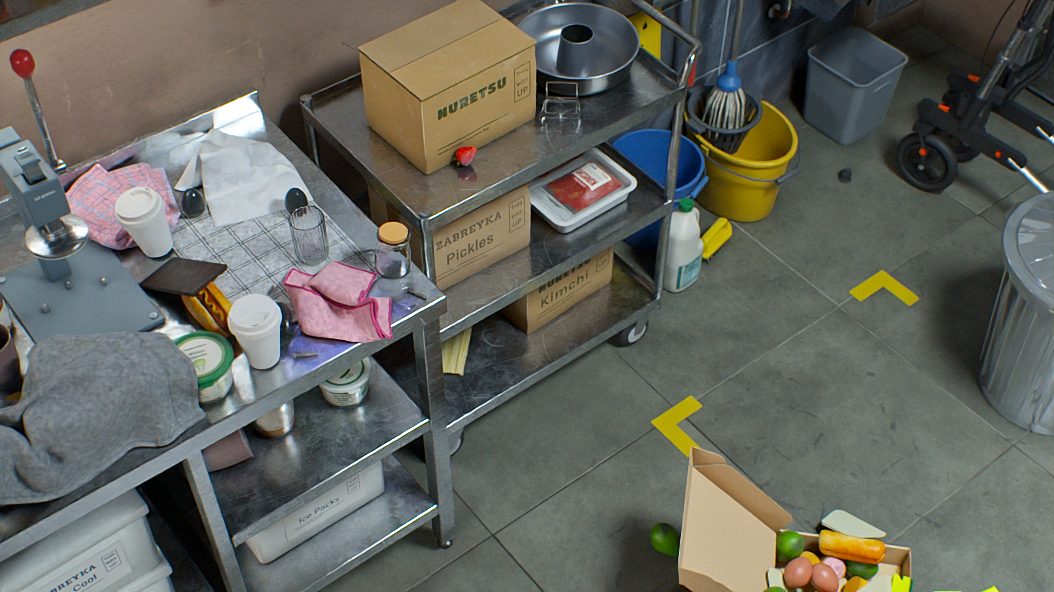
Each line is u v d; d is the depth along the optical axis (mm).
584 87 2769
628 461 3189
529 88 2686
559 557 3004
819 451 3217
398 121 2608
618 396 3325
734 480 2839
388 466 2927
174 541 2788
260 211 2503
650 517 3081
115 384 2037
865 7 4131
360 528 2816
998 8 4133
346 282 2365
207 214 2501
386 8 2825
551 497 3115
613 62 2894
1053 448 3233
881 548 2881
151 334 2118
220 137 2656
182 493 2871
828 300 3560
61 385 2041
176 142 2630
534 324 3249
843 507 3107
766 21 3797
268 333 2163
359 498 2821
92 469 2095
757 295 3569
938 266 3653
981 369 3333
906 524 3077
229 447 2482
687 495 2718
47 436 1996
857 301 3559
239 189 2548
